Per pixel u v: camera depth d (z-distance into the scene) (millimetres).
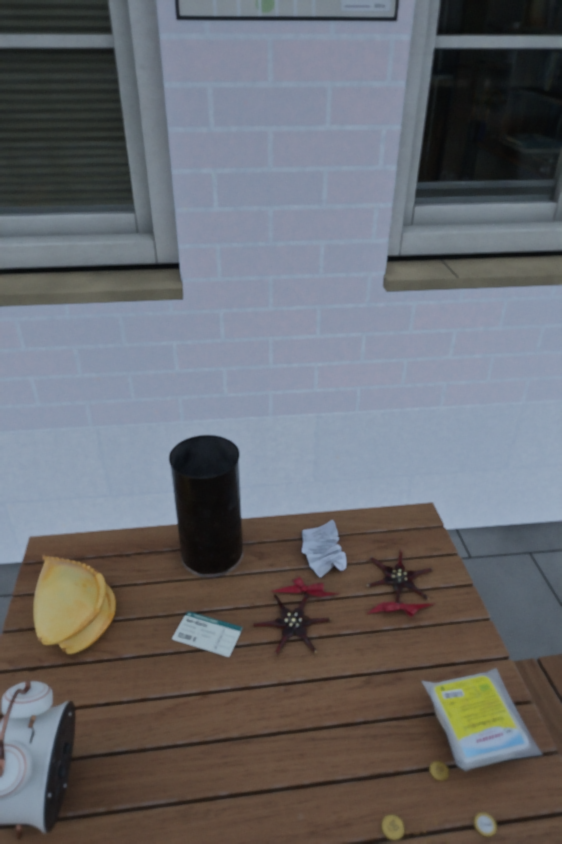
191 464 924
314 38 1211
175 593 908
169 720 747
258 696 773
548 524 2078
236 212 1387
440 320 1603
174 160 1310
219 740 732
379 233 1451
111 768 699
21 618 869
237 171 1337
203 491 836
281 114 1282
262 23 1187
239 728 739
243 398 1673
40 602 810
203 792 679
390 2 1180
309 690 781
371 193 1396
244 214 1391
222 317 1529
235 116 1275
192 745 730
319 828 650
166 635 847
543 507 2048
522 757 720
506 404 1783
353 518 1044
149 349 1557
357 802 671
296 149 1325
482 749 676
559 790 683
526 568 1914
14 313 1463
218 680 791
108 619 855
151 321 1514
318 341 1598
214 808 665
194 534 888
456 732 692
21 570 943
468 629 859
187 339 1553
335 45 1222
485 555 1958
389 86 1275
